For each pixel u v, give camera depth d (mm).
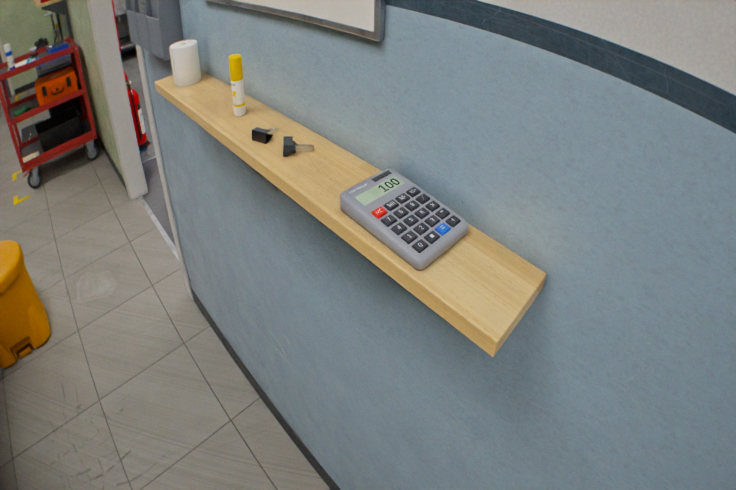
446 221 488
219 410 1539
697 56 257
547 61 365
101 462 1322
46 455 1301
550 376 486
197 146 1193
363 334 806
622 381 405
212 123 734
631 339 383
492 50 406
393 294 687
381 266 475
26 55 2692
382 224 479
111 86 2247
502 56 400
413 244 453
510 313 401
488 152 456
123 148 2453
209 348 1760
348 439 1054
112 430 1424
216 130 718
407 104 524
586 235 393
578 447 482
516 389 540
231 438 1454
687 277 318
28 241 2283
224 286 1448
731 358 298
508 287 429
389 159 586
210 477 1335
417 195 525
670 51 273
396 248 461
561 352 462
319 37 608
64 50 2583
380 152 595
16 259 1524
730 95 245
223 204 1172
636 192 337
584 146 365
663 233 326
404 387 758
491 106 432
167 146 1467
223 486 1316
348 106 614
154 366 1668
